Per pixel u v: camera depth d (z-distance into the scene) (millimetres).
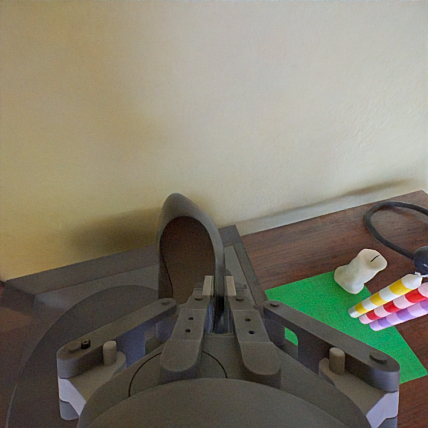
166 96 331
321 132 460
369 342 438
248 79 341
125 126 350
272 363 70
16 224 448
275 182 549
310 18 299
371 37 338
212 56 305
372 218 612
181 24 271
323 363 89
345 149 519
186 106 349
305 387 71
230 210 592
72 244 540
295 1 281
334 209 732
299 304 489
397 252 531
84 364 86
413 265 526
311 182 585
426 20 339
